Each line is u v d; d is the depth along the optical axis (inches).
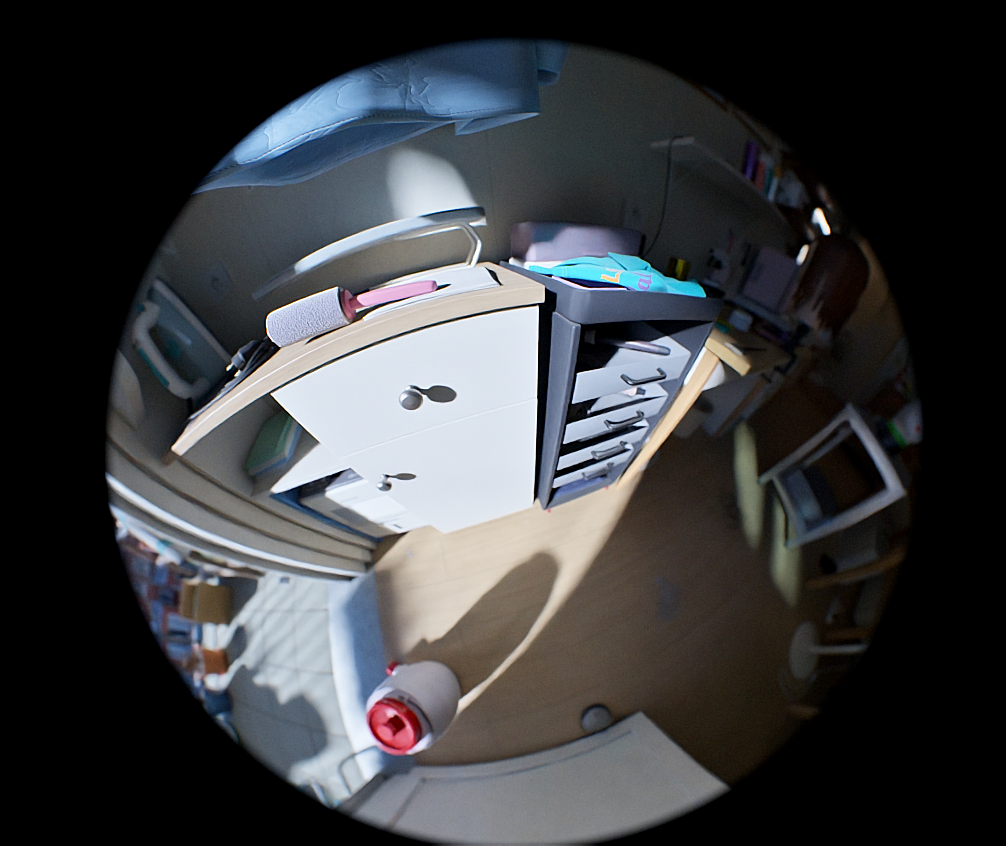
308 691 14.42
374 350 8.39
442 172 8.96
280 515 15.88
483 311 8.59
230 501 10.53
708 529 29.56
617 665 19.70
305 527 19.60
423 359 9.74
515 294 8.34
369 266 12.96
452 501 23.18
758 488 32.19
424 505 21.94
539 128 7.02
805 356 14.56
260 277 8.63
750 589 21.32
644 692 16.38
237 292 8.06
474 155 8.38
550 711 16.65
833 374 48.93
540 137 7.72
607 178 11.03
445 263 15.21
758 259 17.16
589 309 8.45
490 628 24.59
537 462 26.17
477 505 26.25
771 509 28.73
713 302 9.37
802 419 43.04
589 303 8.21
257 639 17.31
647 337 17.86
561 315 10.07
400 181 8.54
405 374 10.00
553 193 12.07
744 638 16.78
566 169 10.28
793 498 23.90
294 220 7.10
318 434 10.44
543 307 11.36
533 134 7.46
